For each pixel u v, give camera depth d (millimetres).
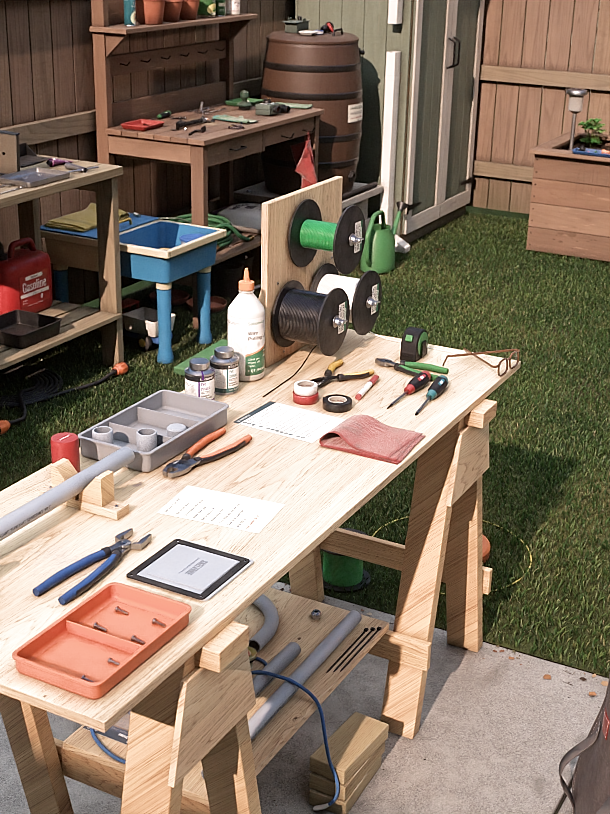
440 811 2714
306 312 2924
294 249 2962
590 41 7439
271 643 2827
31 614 1924
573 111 6938
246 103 6221
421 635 2903
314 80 6437
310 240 2962
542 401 5001
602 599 3566
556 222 7092
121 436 2540
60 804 2527
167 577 2027
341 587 3591
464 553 3137
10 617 1915
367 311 3119
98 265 5308
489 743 2940
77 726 2964
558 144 7158
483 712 3054
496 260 7030
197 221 5580
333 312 2944
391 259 6740
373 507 4072
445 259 7004
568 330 5887
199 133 5569
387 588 3604
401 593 2913
